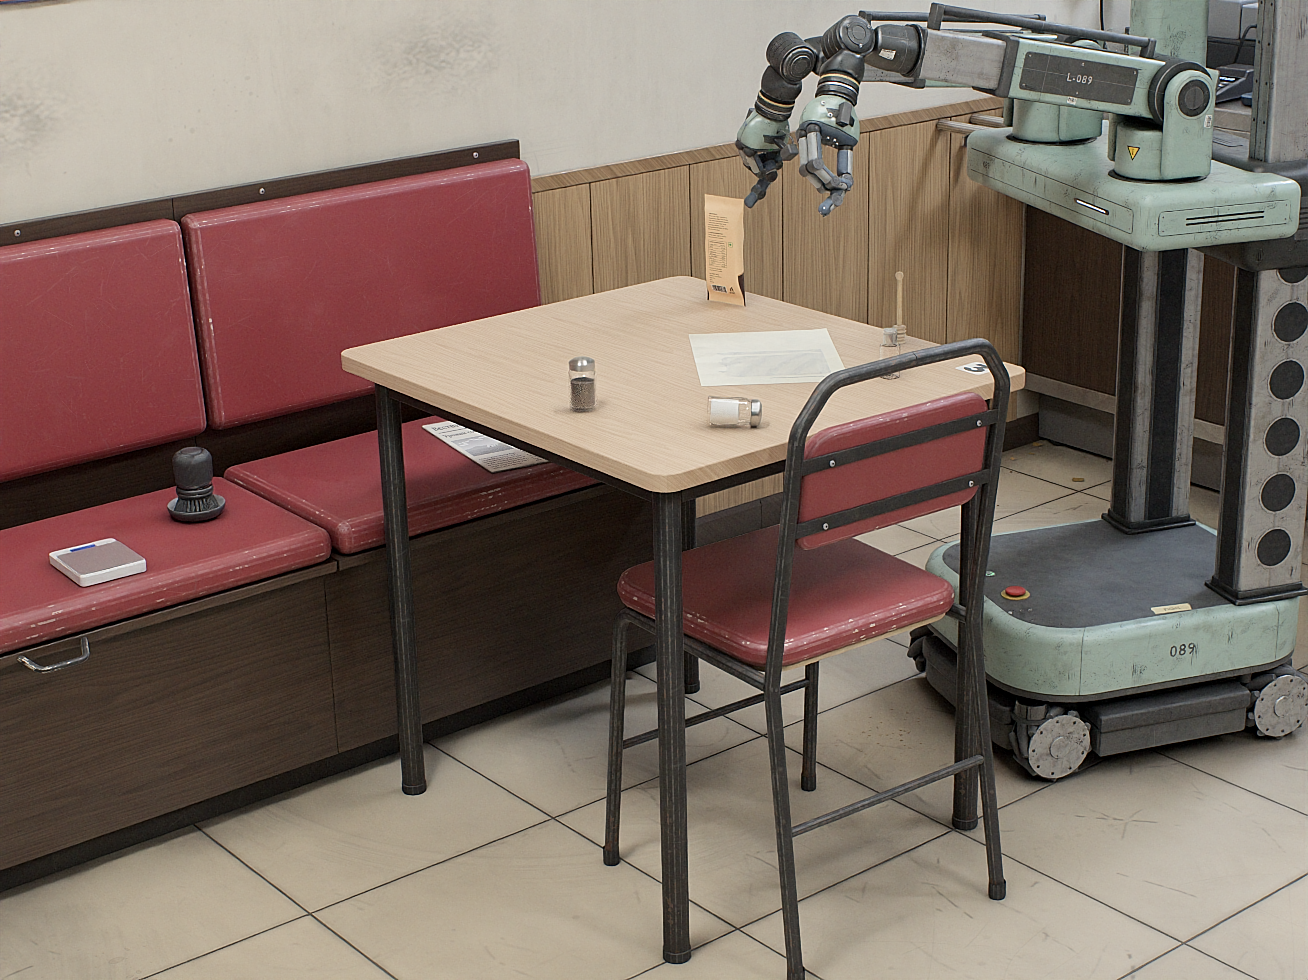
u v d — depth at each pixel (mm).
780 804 2933
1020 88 3145
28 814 3240
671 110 4251
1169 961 3033
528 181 3984
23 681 3181
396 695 3517
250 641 3415
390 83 3833
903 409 2863
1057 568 3730
